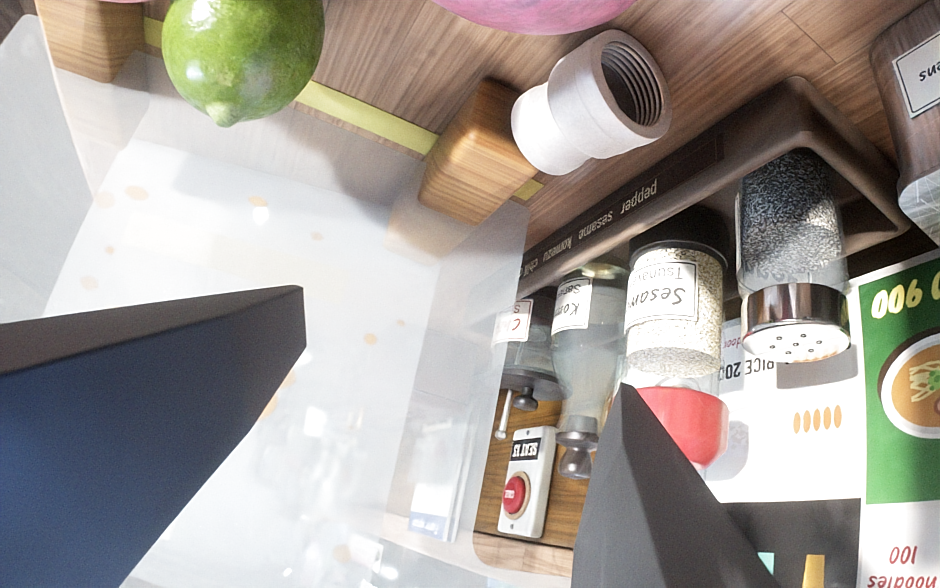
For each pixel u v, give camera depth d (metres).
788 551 0.217
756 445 0.255
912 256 0.211
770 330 0.182
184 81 0.149
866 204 0.210
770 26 0.160
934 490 0.166
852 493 0.199
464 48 0.200
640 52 0.179
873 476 0.193
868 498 0.191
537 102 0.190
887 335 0.208
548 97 0.181
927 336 0.189
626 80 0.191
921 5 0.132
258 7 0.142
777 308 0.178
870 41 0.151
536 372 0.337
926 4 0.128
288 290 0.069
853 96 0.175
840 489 0.205
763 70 0.177
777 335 0.184
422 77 0.218
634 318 0.246
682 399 0.215
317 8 0.161
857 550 0.187
